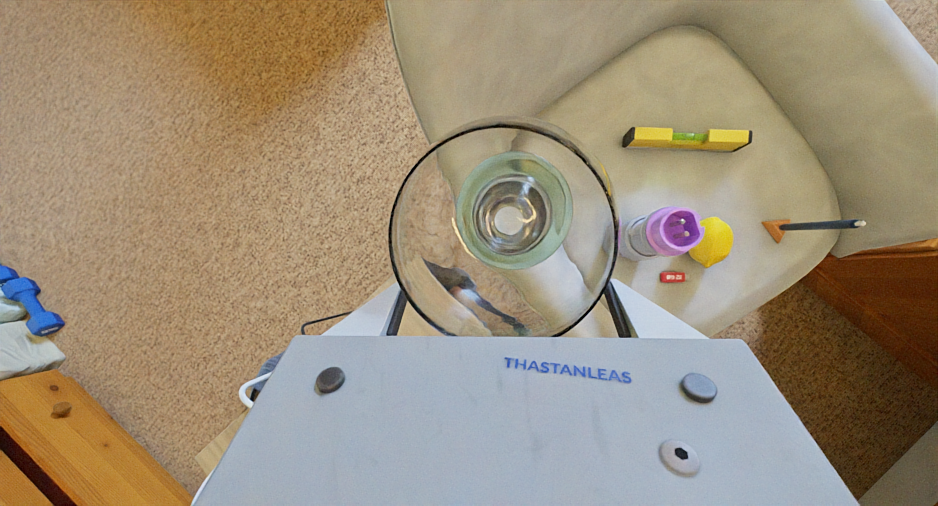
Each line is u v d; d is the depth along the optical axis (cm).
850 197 52.8
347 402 7.7
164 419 116.7
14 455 101.9
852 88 46.9
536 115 59.0
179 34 118.2
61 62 122.5
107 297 119.4
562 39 48.1
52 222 121.9
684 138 52.3
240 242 114.9
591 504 5.9
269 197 114.1
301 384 8.1
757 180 54.6
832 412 96.9
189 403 115.9
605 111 57.1
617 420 6.9
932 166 44.5
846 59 46.3
